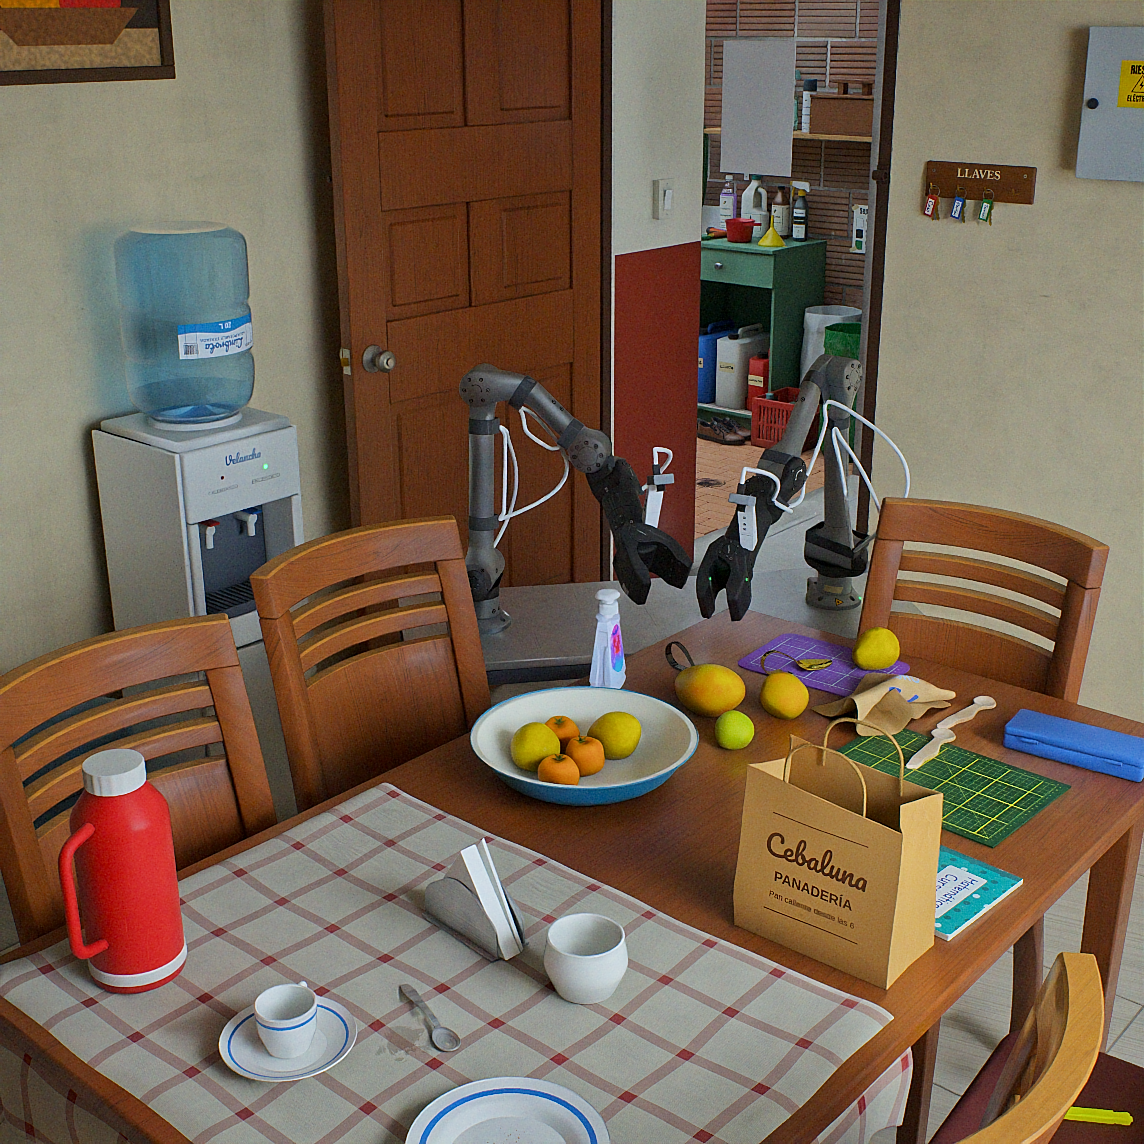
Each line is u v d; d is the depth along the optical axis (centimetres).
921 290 343.8
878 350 354.9
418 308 360.7
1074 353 323.4
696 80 454.7
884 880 157.0
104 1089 145.2
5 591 315.2
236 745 205.9
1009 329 332.0
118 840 152.9
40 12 290.8
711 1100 143.5
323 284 362.5
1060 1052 116.3
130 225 318.6
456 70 352.1
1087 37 303.5
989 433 341.9
